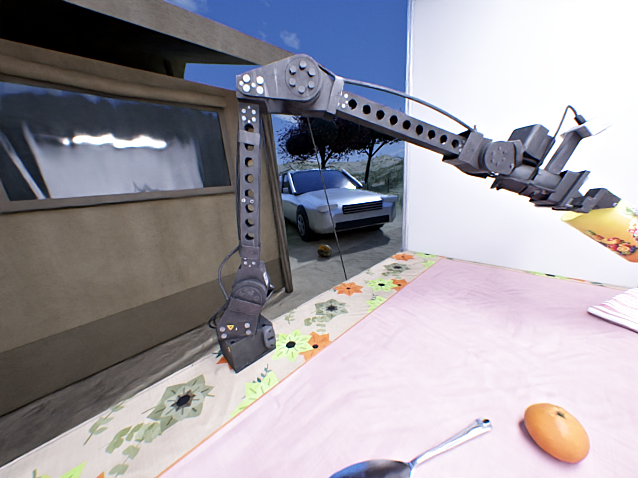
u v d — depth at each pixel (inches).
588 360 15.94
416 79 34.44
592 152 23.95
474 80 29.51
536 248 29.04
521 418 12.66
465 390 14.52
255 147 15.02
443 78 31.91
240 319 17.15
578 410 12.83
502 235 31.30
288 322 23.36
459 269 32.27
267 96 13.52
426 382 15.30
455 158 17.25
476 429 12.07
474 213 33.10
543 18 24.21
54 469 12.25
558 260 27.83
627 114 21.90
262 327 18.65
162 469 11.78
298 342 20.28
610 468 10.36
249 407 14.63
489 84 28.55
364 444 12.05
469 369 16.01
